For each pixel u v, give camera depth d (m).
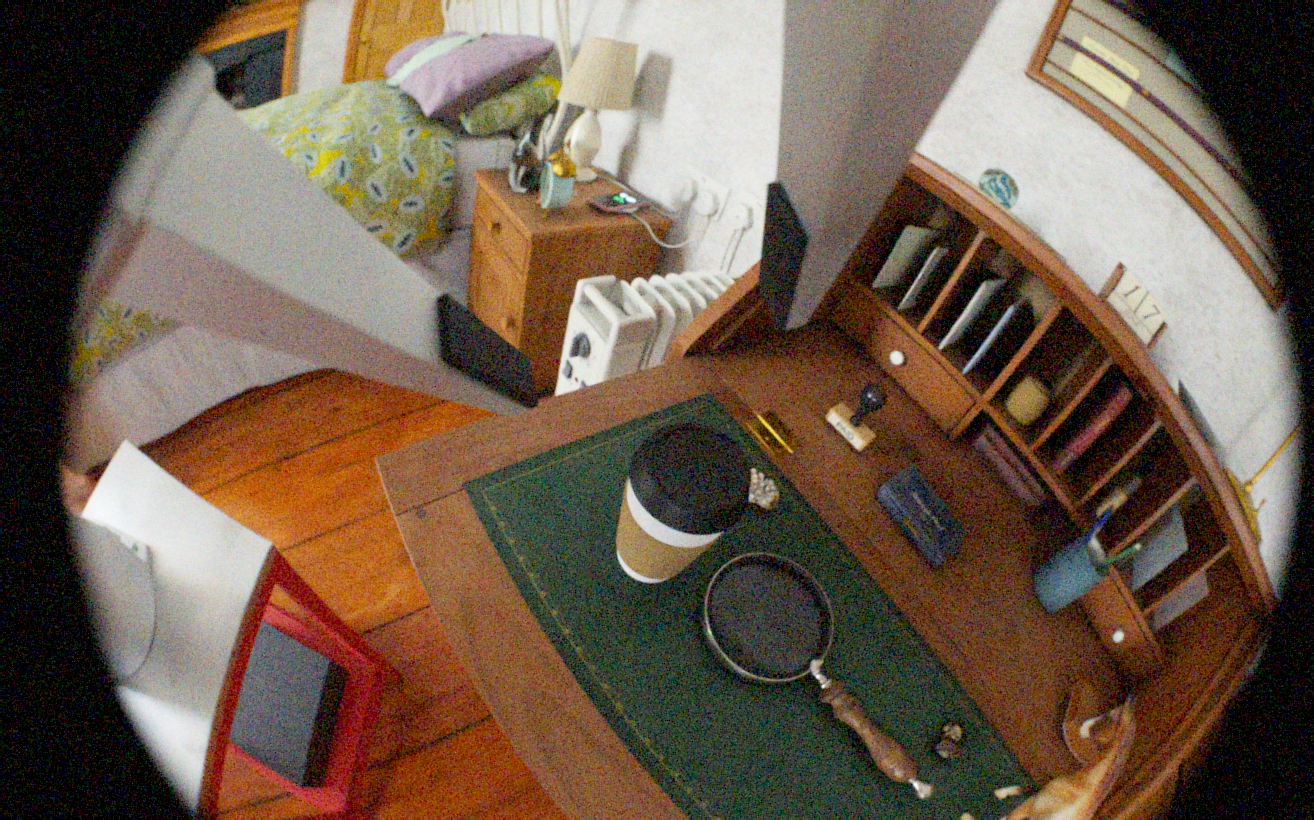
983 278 0.569
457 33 1.312
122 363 0.511
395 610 0.846
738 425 0.430
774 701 0.268
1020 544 0.453
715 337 0.482
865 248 0.543
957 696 0.297
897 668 0.306
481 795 0.647
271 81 1.377
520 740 0.209
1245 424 0.256
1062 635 0.374
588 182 1.087
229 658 0.218
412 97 1.077
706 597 0.293
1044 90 0.371
